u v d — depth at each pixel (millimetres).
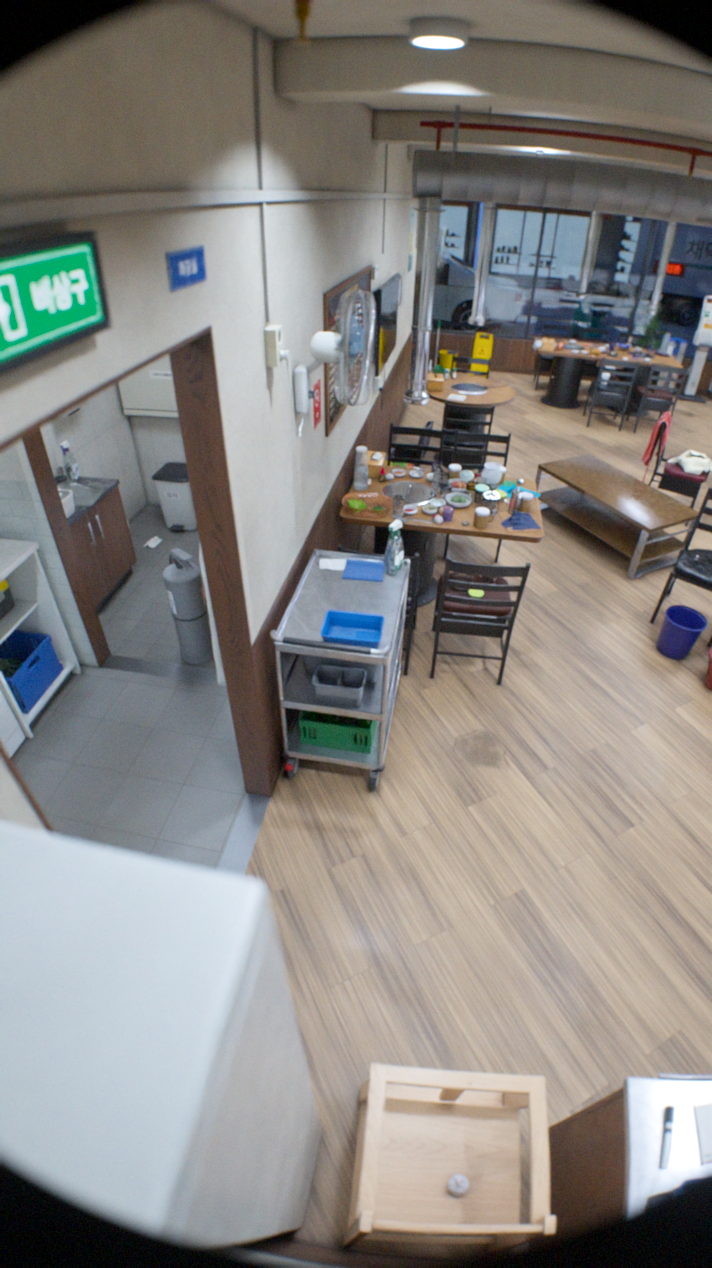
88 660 3322
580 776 2813
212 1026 433
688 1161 941
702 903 2284
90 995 443
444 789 2740
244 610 1978
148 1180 340
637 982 2039
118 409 4310
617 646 3607
